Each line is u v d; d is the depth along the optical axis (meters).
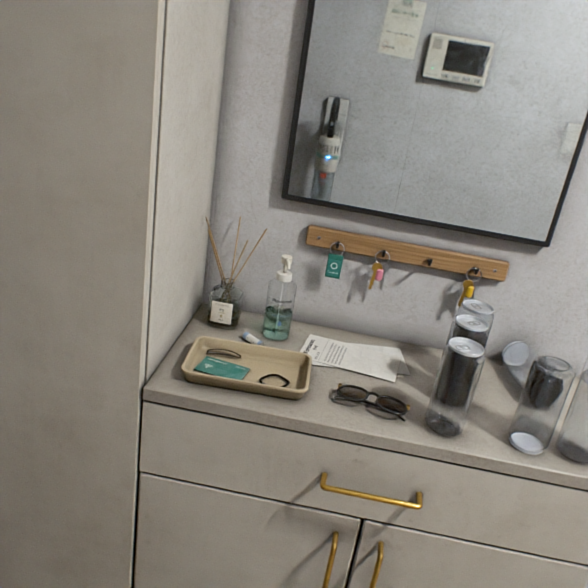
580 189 1.180
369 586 1.155
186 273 1.187
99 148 0.894
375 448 1.036
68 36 0.840
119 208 0.926
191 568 1.192
